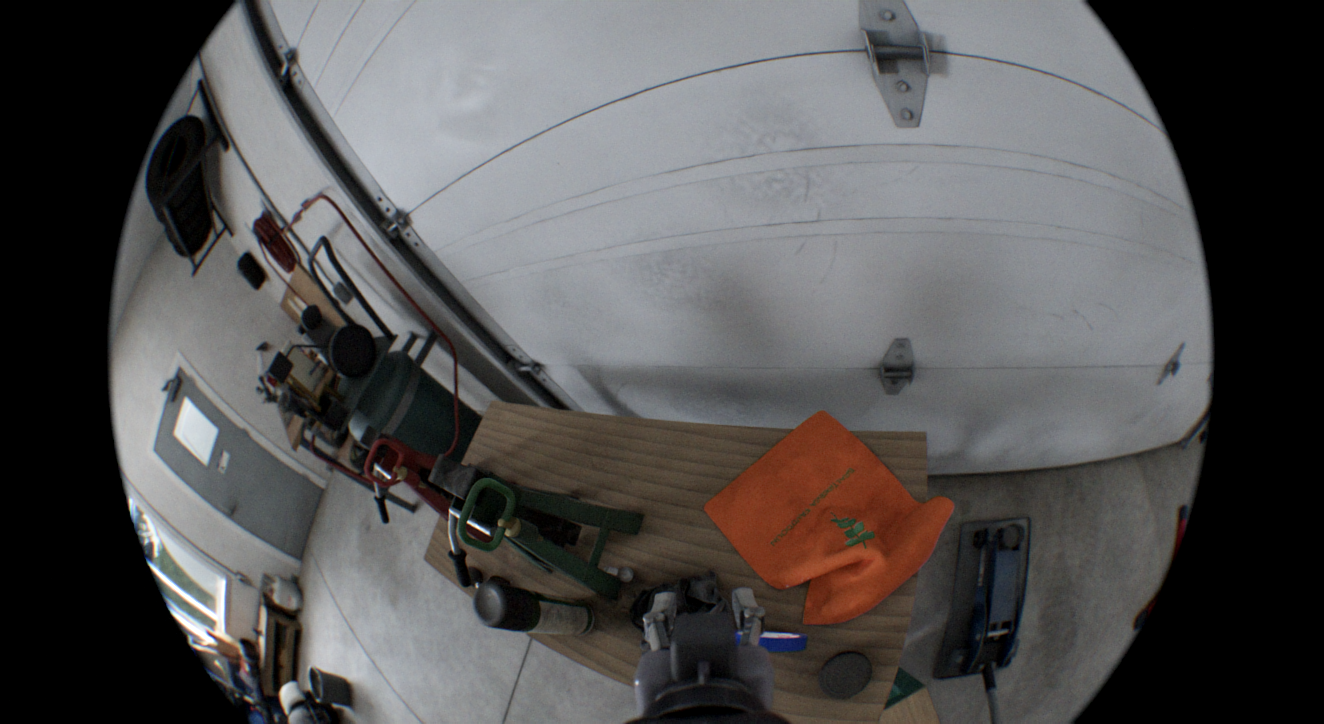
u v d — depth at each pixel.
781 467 0.520
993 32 0.132
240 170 0.633
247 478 1.555
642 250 0.555
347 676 1.030
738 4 0.234
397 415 0.969
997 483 0.785
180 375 0.932
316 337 0.869
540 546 0.431
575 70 0.335
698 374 0.804
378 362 0.917
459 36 0.296
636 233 0.531
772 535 0.469
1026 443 0.621
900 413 0.699
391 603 1.349
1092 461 0.547
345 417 0.817
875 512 0.415
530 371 1.050
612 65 0.323
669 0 0.246
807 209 0.415
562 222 0.549
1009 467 0.736
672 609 0.190
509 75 0.348
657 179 0.443
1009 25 0.111
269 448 1.843
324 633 1.299
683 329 0.690
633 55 0.309
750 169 0.394
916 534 0.333
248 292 1.672
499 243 0.627
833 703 0.282
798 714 0.289
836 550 0.386
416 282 0.756
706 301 0.611
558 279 0.670
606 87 0.349
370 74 0.335
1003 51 0.142
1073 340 0.350
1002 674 0.382
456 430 1.087
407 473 0.504
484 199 0.542
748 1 0.228
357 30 0.254
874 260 0.437
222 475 1.282
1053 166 0.199
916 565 0.335
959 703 0.407
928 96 0.238
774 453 0.548
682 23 0.266
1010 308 0.387
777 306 0.570
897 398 0.661
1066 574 0.439
